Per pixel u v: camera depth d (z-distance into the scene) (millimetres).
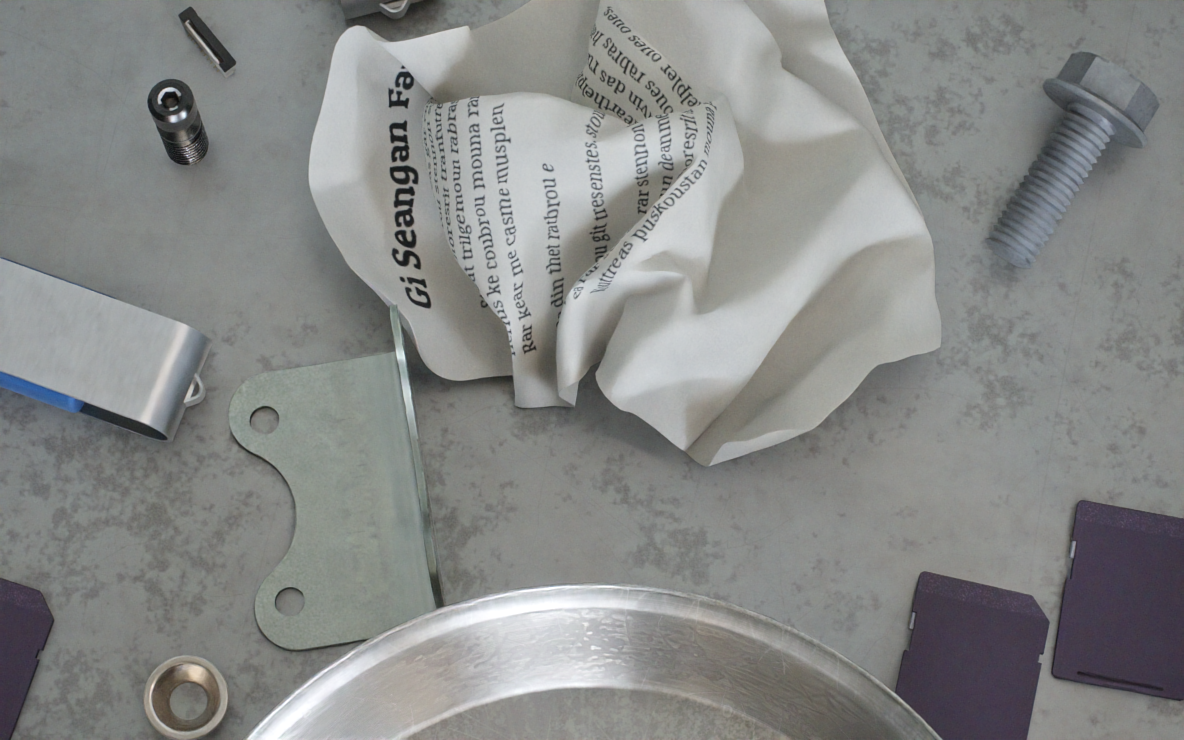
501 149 541
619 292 545
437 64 551
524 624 515
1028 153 574
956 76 578
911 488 557
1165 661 546
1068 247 569
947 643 547
